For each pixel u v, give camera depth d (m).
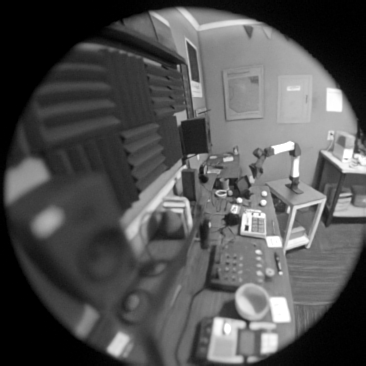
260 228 0.956
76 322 0.434
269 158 2.216
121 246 0.346
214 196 1.436
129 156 0.669
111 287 0.308
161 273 0.667
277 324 0.534
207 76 1.936
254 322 0.561
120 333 0.447
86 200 0.259
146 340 0.232
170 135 1.020
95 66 0.470
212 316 0.611
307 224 1.912
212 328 0.530
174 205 0.790
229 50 1.717
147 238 0.856
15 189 0.307
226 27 1.585
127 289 0.619
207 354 0.455
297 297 1.203
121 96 0.606
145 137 0.789
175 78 1.095
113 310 0.544
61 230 0.217
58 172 0.393
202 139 1.153
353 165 1.426
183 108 1.244
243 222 1.027
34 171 0.352
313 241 1.670
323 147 1.918
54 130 0.377
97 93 0.487
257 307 0.596
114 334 0.466
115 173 0.585
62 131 0.391
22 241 0.235
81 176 0.303
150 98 0.770
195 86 1.642
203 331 0.525
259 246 0.832
